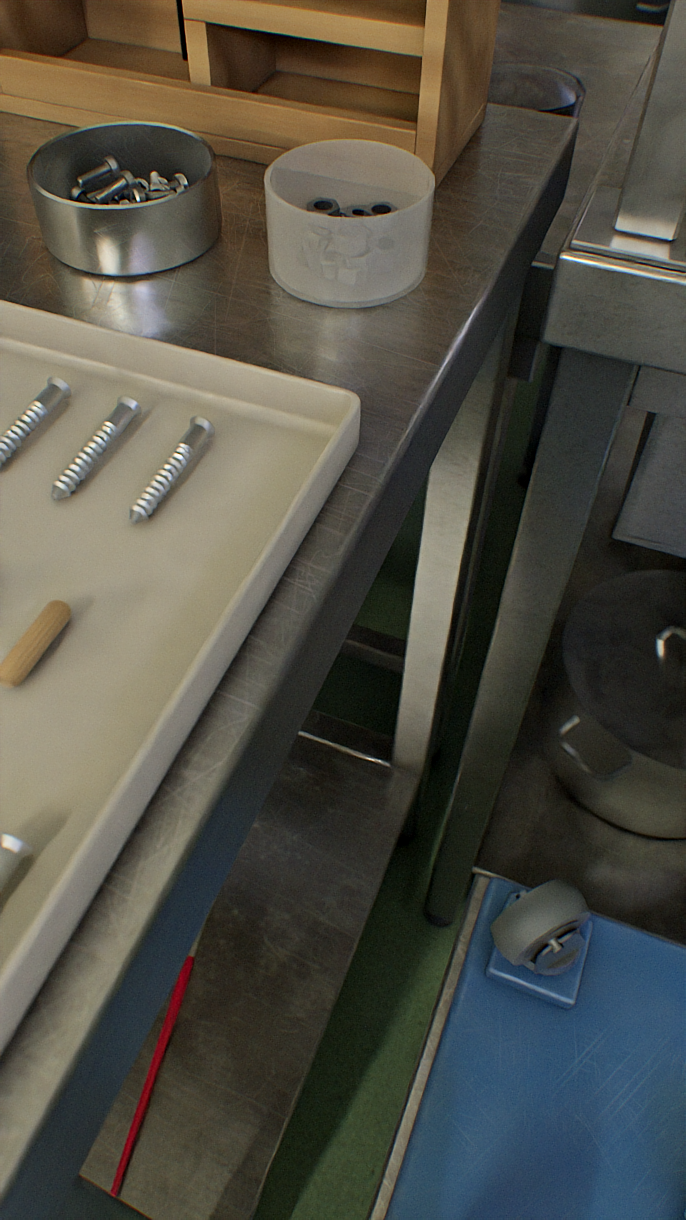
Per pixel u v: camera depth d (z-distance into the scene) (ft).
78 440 1.068
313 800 3.307
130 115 1.557
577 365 1.532
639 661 3.080
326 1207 3.071
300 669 0.924
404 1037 3.410
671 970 2.006
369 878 3.122
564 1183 1.752
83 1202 0.917
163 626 0.893
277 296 1.279
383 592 4.793
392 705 4.346
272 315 1.249
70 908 0.682
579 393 1.571
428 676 2.875
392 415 1.115
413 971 3.563
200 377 1.097
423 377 1.164
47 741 0.810
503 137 1.601
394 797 3.316
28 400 1.114
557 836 3.223
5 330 1.169
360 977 3.548
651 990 1.979
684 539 1.884
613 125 2.984
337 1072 3.334
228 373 1.074
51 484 1.020
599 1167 1.769
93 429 1.080
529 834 3.227
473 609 4.723
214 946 2.973
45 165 1.346
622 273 1.345
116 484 1.021
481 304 1.280
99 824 0.693
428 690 2.933
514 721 2.382
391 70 1.618
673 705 2.969
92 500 1.004
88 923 0.717
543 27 3.532
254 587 0.859
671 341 1.394
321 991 2.885
